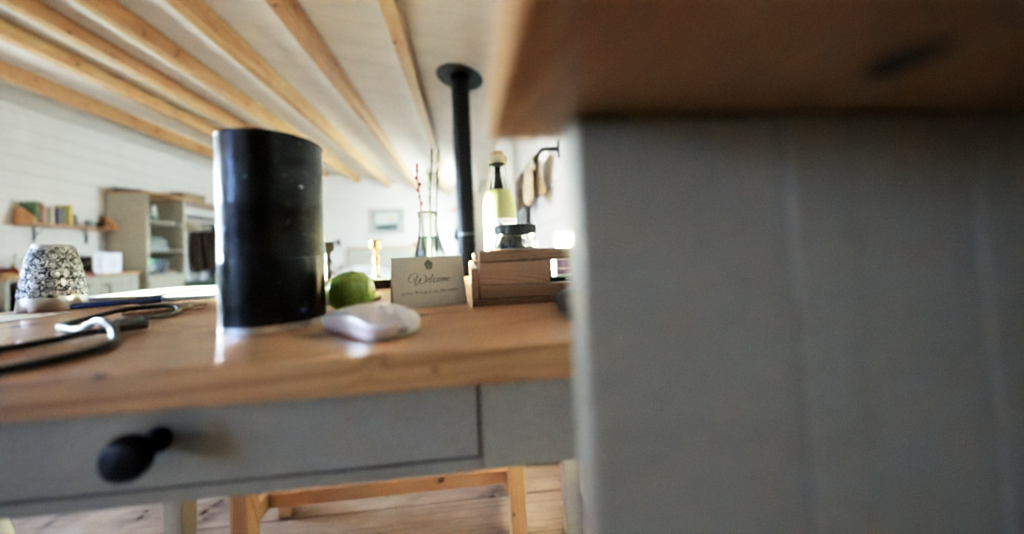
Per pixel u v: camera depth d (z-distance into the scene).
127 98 2.897
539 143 1.441
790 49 0.097
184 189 4.707
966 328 0.148
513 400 0.278
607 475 0.132
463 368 0.225
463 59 1.924
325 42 1.924
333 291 0.384
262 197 0.306
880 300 0.145
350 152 3.802
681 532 0.133
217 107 3.171
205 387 0.210
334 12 1.660
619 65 0.102
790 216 0.144
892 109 0.147
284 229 0.315
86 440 0.247
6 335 0.350
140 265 3.680
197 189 4.935
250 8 1.707
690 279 0.138
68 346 0.284
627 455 0.133
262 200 0.306
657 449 0.134
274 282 0.307
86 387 0.204
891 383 0.144
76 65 2.469
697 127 0.140
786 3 0.078
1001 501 0.147
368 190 5.764
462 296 0.438
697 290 0.138
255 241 0.302
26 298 0.542
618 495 0.132
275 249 0.309
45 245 0.563
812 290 0.142
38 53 2.254
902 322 0.146
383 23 1.697
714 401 0.137
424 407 0.270
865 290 0.145
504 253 0.406
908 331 0.146
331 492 0.925
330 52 2.000
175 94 2.722
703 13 0.080
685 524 0.134
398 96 2.502
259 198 0.305
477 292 0.401
